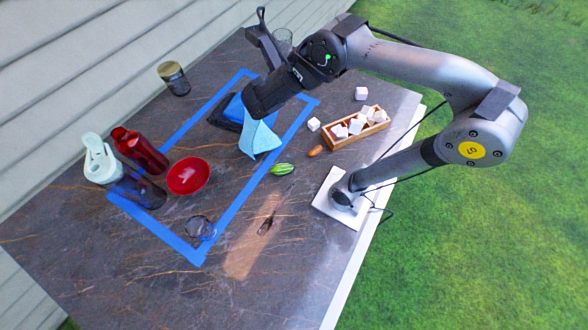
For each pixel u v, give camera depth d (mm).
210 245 630
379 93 915
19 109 679
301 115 858
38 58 671
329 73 330
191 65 1147
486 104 239
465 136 252
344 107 878
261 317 550
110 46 805
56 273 596
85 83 797
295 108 875
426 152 318
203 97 903
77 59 745
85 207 683
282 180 727
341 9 2490
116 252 621
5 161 707
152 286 582
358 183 529
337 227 655
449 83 248
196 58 1140
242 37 1094
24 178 770
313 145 792
